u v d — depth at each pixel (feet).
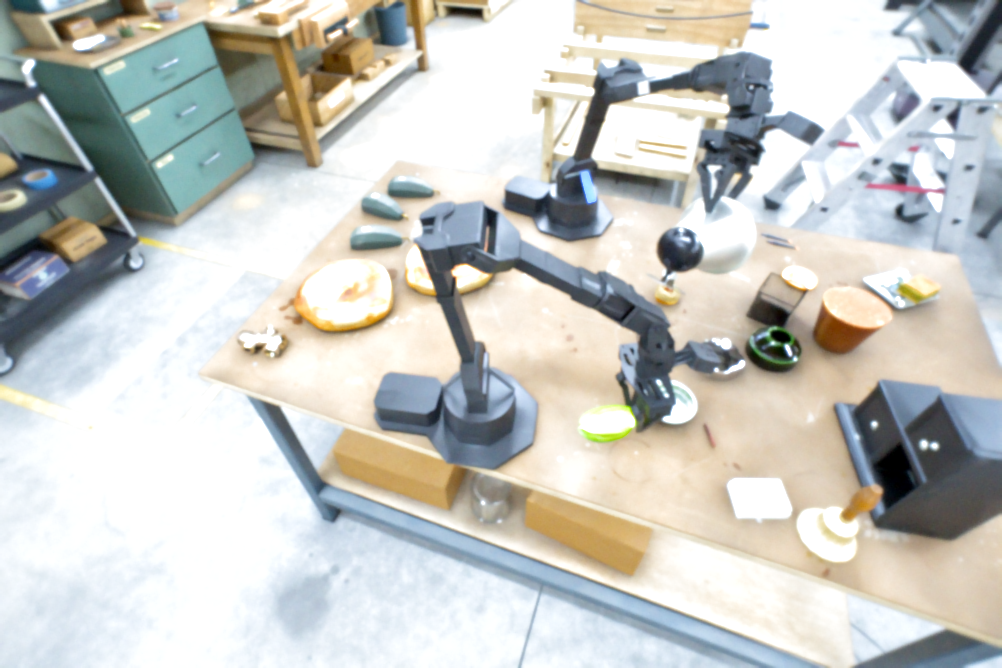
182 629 4.801
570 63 9.683
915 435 2.569
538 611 4.814
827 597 4.212
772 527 2.706
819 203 7.446
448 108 12.120
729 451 3.011
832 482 2.866
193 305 7.775
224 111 9.322
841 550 2.563
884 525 2.648
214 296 7.898
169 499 5.670
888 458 2.780
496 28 15.862
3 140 7.419
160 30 7.972
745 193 9.396
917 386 2.831
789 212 8.964
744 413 3.184
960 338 3.549
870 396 2.942
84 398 6.645
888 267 4.059
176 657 4.652
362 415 3.253
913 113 6.424
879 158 6.824
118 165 8.472
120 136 7.942
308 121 9.820
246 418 6.365
